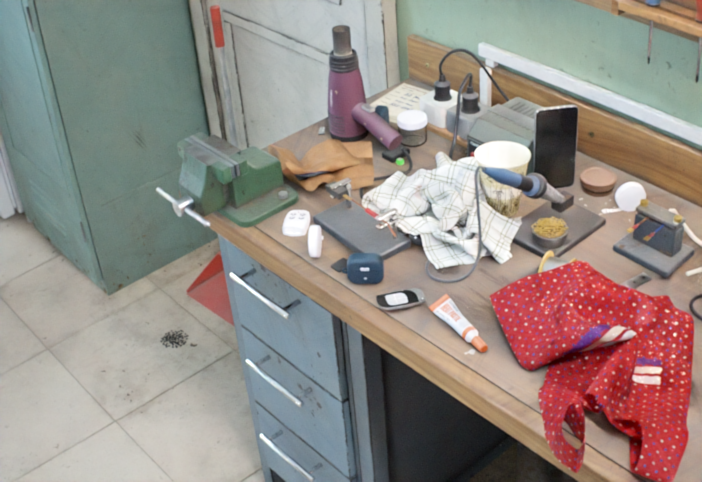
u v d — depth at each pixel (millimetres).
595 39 1725
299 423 1966
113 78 2723
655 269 1531
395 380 1836
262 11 2458
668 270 1519
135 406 2622
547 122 1670
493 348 1426
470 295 1528
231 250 1852
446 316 1473
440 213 1648
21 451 2504
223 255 1930
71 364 2777
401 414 1898
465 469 2169
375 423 1777
